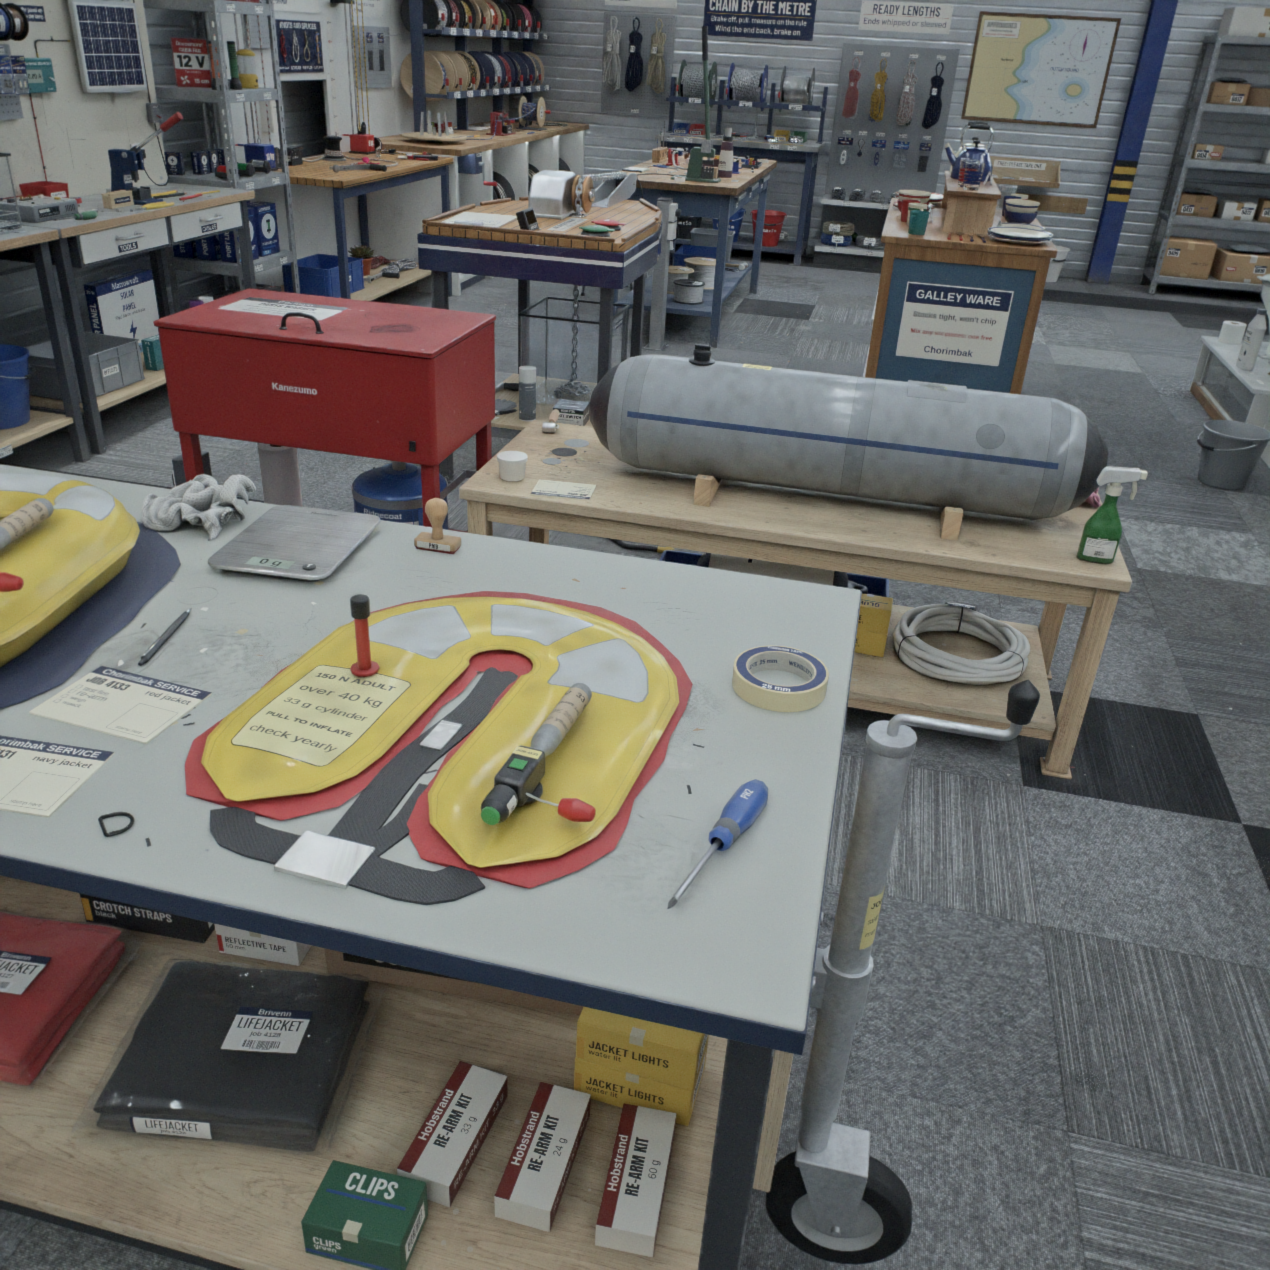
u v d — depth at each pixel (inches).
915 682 110.71
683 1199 53.18
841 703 49.36
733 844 40.26
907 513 107.66
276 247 220.85
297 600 55.46
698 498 106.40
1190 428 213.72
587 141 374.35
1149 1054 77.36
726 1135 38.13
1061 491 100.36
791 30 344.92
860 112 348.37
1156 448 201.32
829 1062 53.68
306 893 36.87
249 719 44.55
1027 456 99.46
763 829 41.12
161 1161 53.55
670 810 41.86
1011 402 101.56
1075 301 322.70
